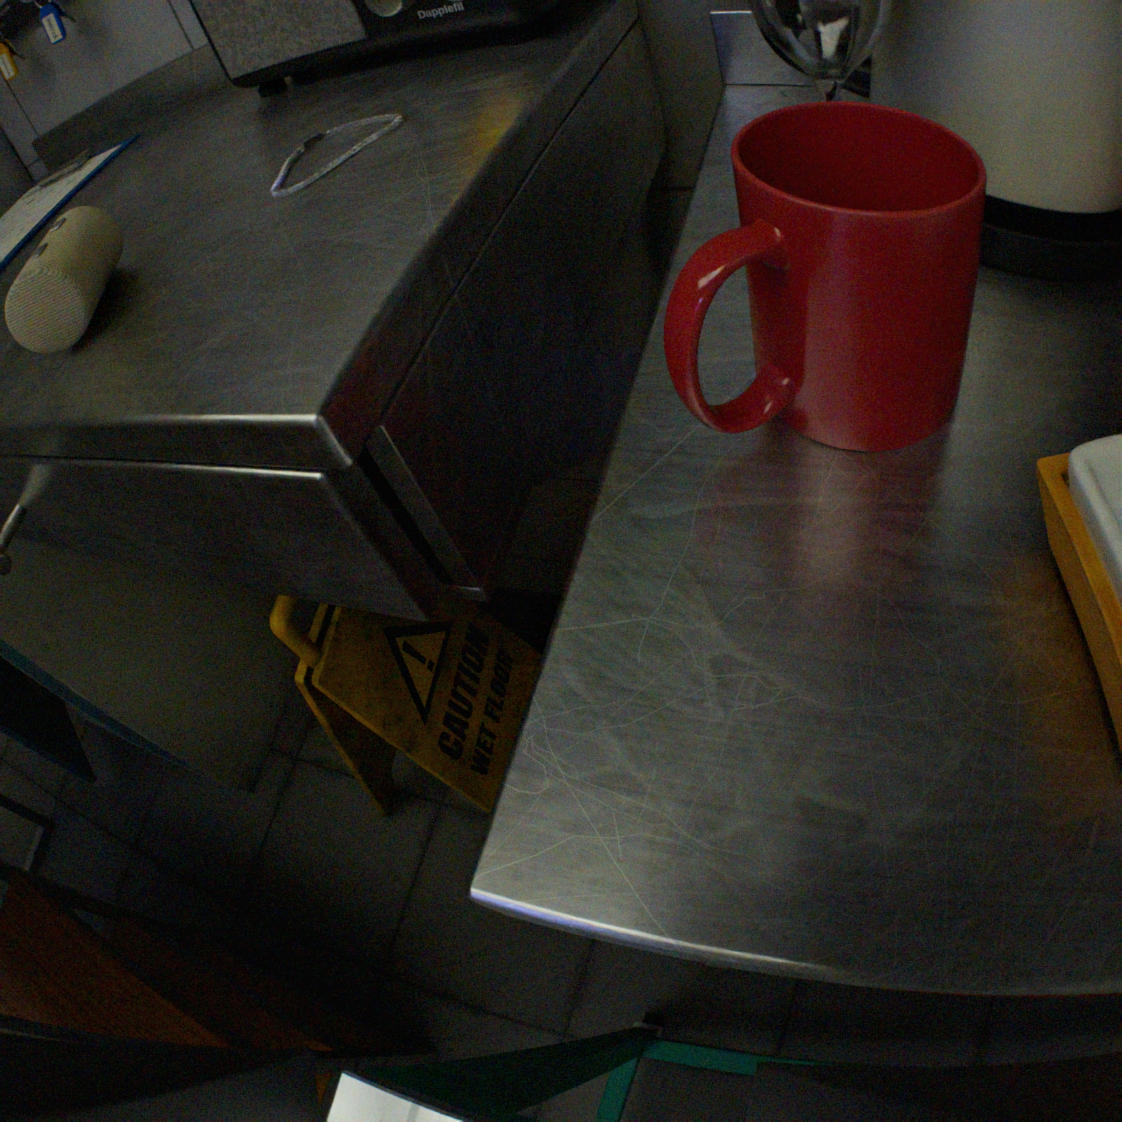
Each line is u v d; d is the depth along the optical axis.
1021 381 0.245
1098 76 0.192
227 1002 0.792
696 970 0.926
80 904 0.827
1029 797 0.170
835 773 0.191
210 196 0.342
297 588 0.315
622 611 0.237
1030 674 0.188
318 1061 0.653
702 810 0.196
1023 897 0.155
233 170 0.357
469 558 0.296
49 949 0.649
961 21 0.209
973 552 0.215
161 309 0.276
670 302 0.206
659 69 0.458
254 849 1.187
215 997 0.798
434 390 0.256
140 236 0.345
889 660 0.205
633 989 0.931
